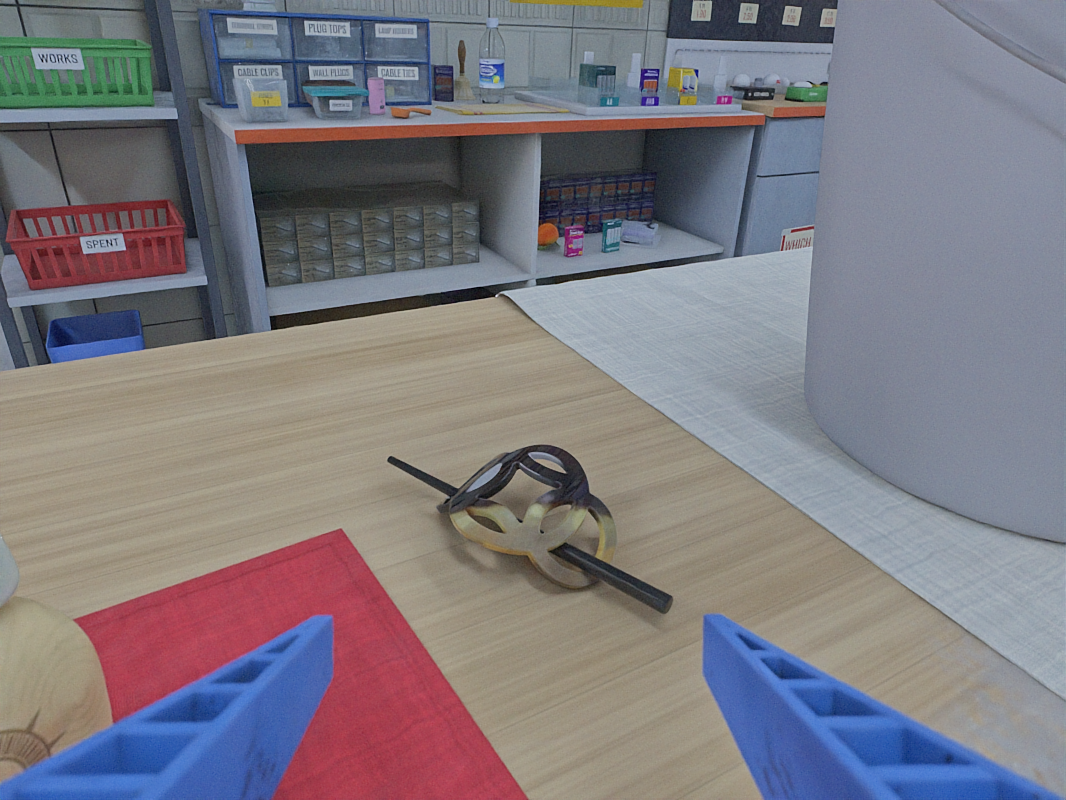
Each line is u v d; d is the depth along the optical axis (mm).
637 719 238
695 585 295
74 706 186
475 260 2139
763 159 2274
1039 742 237
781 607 286
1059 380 284
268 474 351
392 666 251
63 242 1609
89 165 1874
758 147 2279
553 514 333
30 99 1485
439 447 380
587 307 563
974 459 319
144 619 265
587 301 571
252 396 420
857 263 337
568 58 2400
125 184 1931
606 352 493
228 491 338
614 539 300
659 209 2666
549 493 300
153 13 1779
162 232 1701
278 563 294
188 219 2009
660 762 224
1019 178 263
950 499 336
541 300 564
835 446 395
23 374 431
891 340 328
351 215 1908
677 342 514
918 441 335
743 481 364
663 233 2529
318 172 2144
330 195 2050
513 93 2356
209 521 318
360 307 2094
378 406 416
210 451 367
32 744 176
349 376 448
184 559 296
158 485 340
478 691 245
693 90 2092
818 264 379
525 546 283
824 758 95
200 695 113
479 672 252
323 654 149
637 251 2320
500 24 2248
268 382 436
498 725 233
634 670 256
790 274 661
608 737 231
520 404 425
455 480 354
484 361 475
